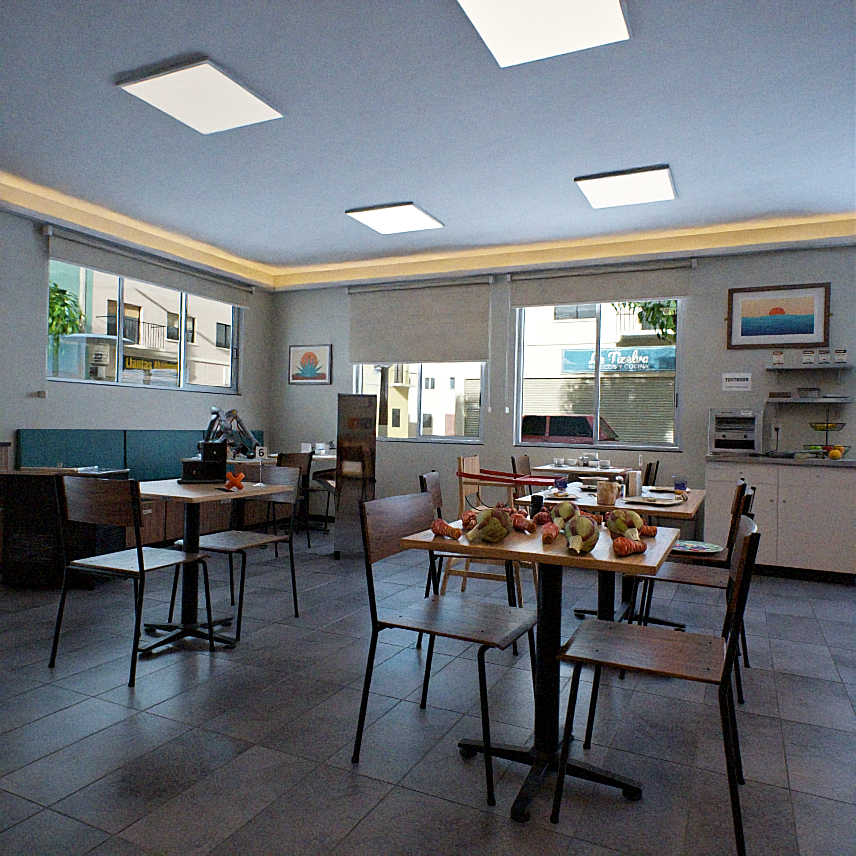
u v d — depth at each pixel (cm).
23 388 494.5
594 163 414.8
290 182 460.3
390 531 225.3
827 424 499.2
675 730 238.3
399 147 397.9
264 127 375.6
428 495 249.3
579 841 172.9
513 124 364.2
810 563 482.0
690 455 558.6
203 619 356.8
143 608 374.9
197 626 323.1
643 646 192.6
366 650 313.9
